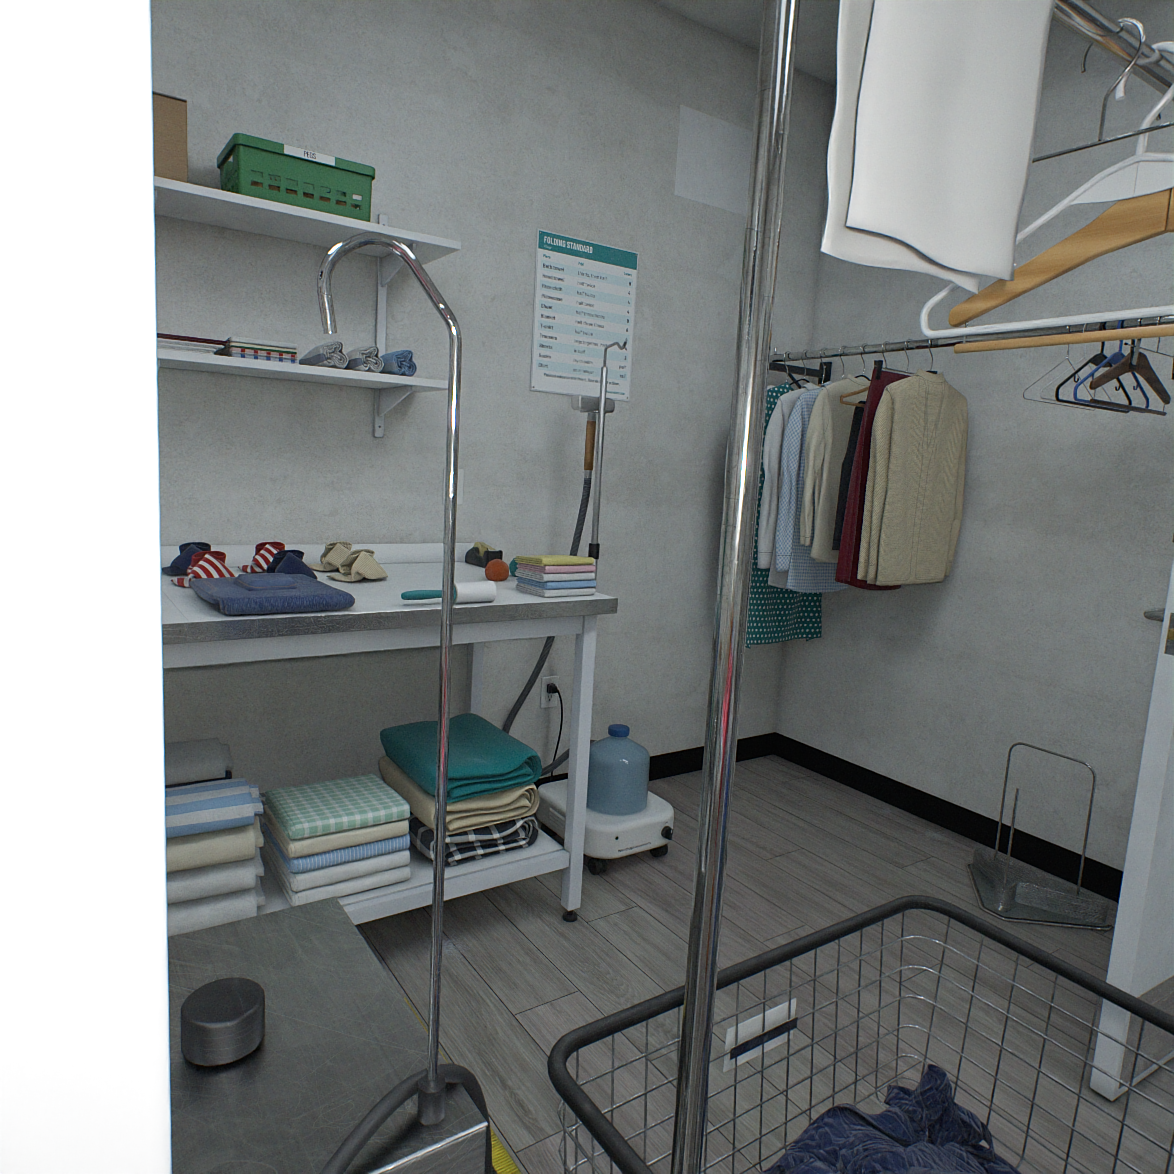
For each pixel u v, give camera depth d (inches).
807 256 131.65
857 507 104.70
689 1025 22.89
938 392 104.49
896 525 103.72
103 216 6.17
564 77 103.49
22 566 6.22
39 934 6.65
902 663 122.92
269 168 77.11
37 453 6.16
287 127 86.68
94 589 6.50
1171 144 92.16
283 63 85.57
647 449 119.53
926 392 103.25
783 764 139.86
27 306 6.00
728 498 20.87
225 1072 18.76
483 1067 66.63
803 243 130.73
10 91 5.76
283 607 65.42
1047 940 90.05
